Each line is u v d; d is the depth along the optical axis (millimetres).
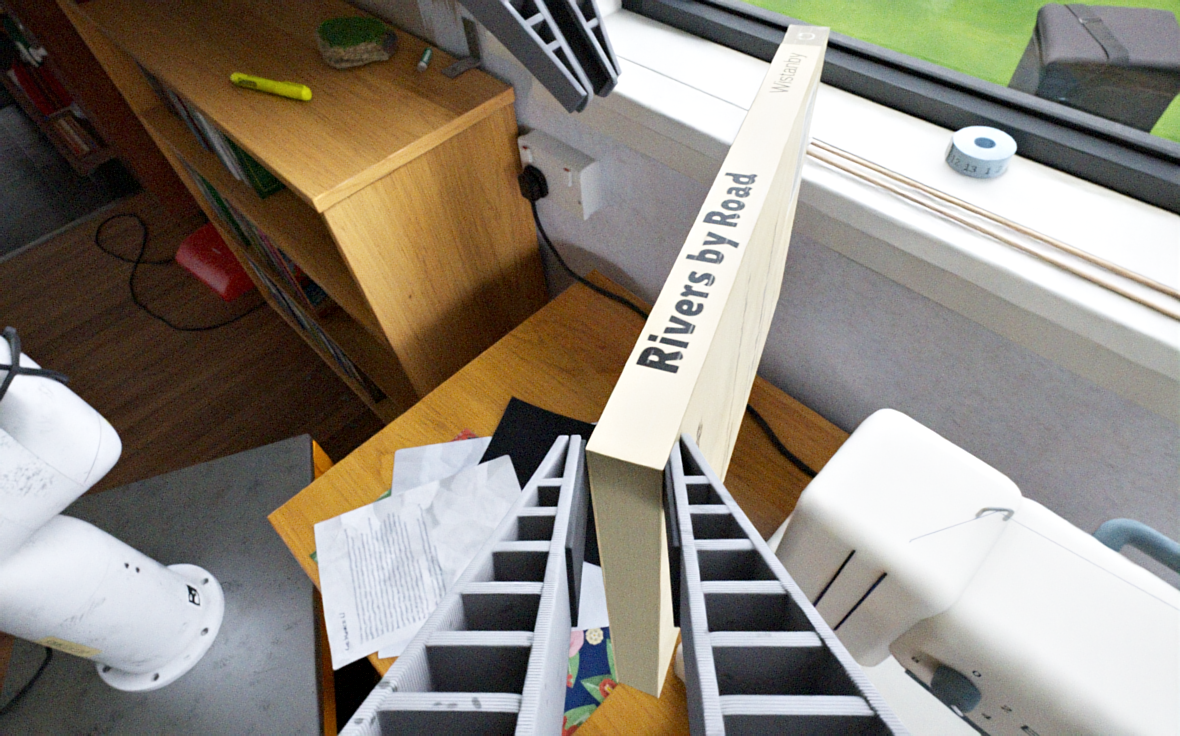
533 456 675
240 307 1903
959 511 300
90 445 470
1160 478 478
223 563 697
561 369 745
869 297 575
